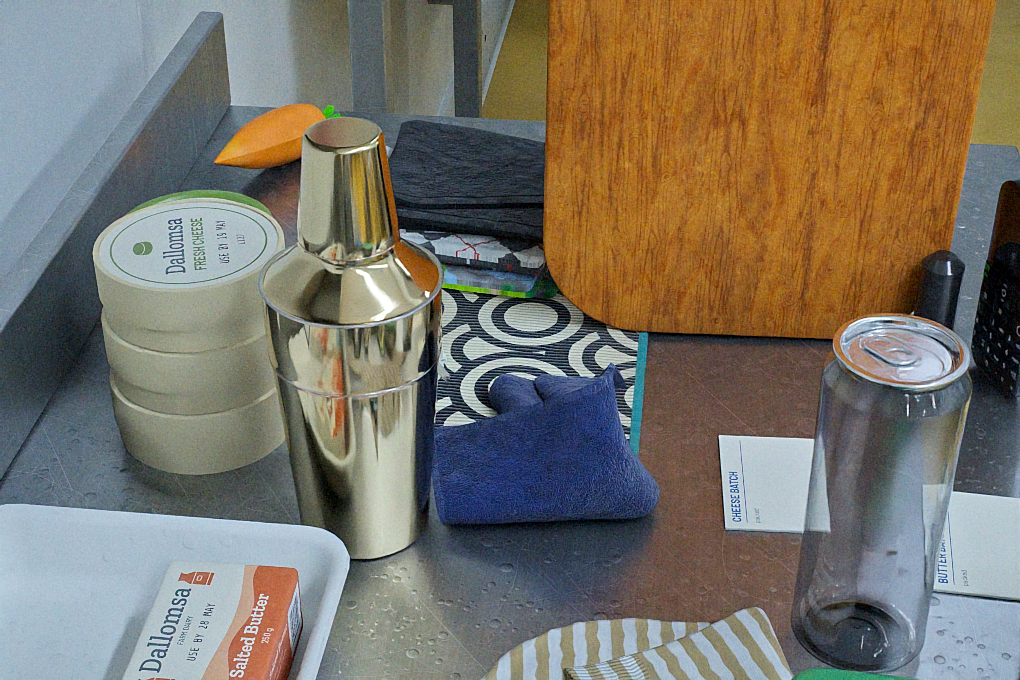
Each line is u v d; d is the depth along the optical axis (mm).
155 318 880
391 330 784
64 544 838
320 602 825
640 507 886
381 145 767
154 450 927
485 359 1028
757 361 1031
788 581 857
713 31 937
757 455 945
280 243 912
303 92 1907
